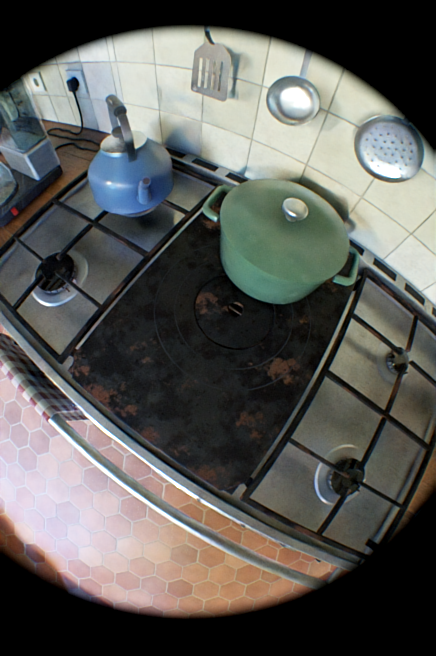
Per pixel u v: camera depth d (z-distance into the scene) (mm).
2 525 976
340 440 401
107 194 461
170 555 980
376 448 390
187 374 402
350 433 404
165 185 492
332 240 352
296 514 357
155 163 444
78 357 411
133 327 428
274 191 383
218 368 405
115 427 406
